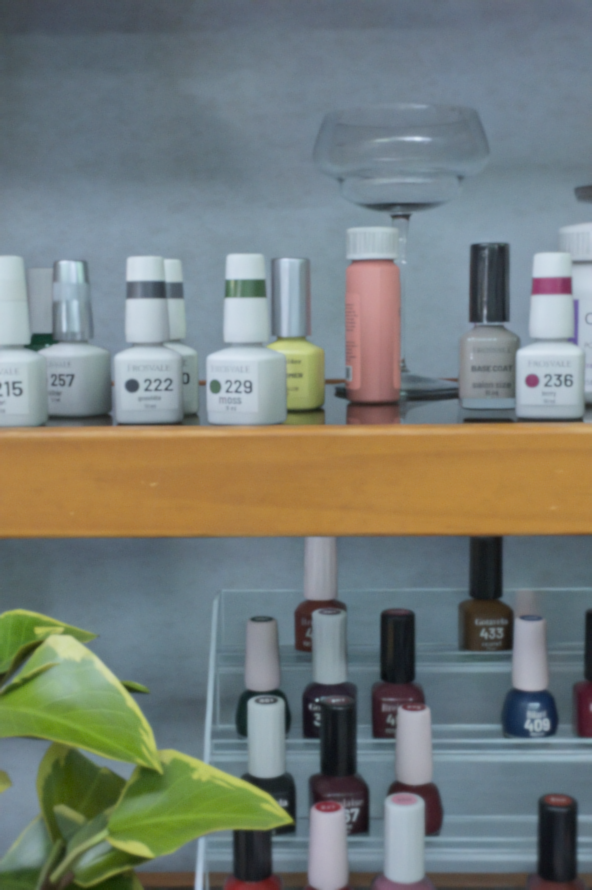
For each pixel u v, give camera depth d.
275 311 0.599
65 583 0.881
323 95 0.836
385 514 0.497
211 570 0.878
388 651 0.679
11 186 0.848
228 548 0.875
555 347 0.538
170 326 0.576
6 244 0.852
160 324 0.537
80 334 0.575
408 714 0.640
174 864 0.905
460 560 0.873
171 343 0.580
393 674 0.679
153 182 0.845
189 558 0.877
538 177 0.839
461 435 0.492
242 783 0.352
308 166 0.842
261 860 0.606
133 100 0.839
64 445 0.496
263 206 0.845
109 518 0.500
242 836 0.605
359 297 0.626
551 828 0.601
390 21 0.829
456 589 0.745
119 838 0.333
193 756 0.895
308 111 0.837
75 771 0.387
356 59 0.832
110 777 0.408
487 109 0.834
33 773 0.899
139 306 0.535
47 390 0.539
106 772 0.411
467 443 0.493
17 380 0.516
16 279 0.521
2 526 0.501
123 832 0.337
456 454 0.493
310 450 0.495
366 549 0.873
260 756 0.643
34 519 0.500
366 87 0.834
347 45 0.831
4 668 0.394
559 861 0.602
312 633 0.687
